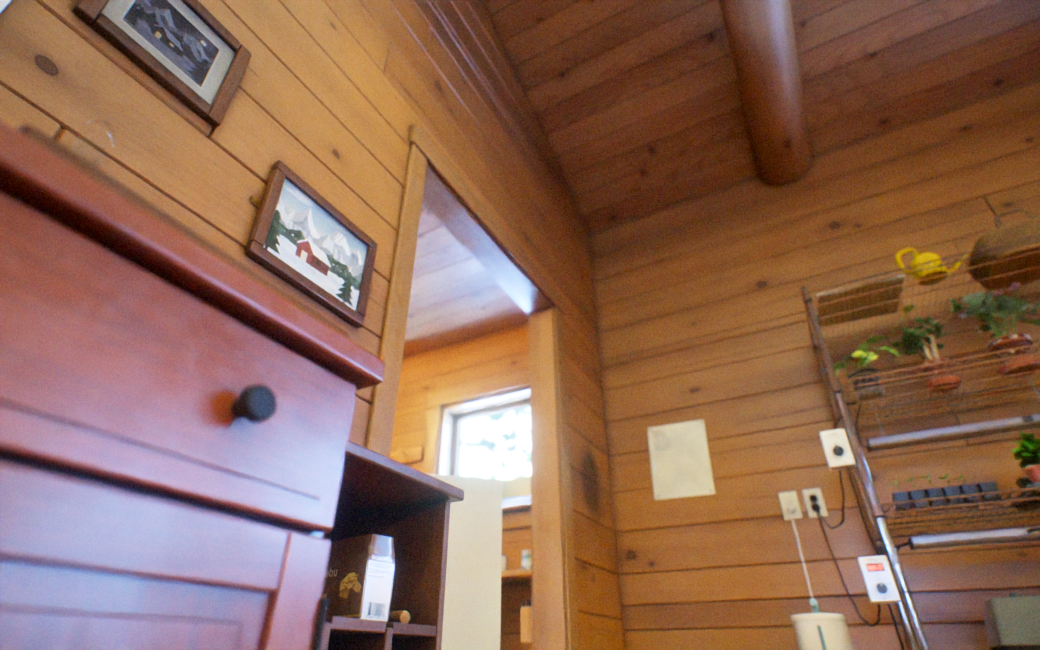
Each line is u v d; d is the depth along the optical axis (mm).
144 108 1023
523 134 2967
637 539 2583
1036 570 1890
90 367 400
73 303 401
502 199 2464
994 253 2062
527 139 3006
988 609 1902
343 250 1397
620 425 2894
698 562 2412
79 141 904
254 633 468
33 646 338
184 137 1083
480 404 3475
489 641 1419
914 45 2685
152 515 413
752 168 3185
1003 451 2081
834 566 2169
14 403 356
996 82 2712
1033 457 1752
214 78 1172
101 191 422
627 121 3160
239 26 1293
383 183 1657
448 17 2451
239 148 1198
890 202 2743
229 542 460
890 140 2899
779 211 3024
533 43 3006
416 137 1868
